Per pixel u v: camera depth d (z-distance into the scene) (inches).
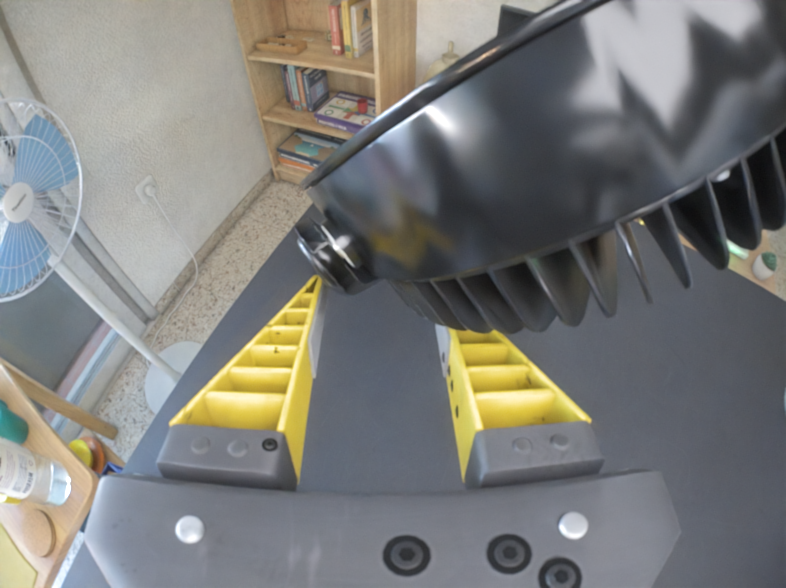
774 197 2.26
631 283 26.91
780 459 19.13
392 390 23.29
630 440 21.18
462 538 2.59
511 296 3.43
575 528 2.55
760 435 20.30
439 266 3.45
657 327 25.03
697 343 24.27
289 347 4.80
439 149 2.66
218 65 51.60
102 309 37.34
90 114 36.33
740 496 18.37
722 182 2.50
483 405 4.13
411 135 2.69
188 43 44.56
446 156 2.67
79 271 44.15
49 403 37.75
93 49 32.29
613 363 23.80
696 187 2.24
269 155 71.75
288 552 2.46
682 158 2.08
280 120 63.29
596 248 3.28
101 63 34.28
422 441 21.74
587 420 3.73
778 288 63.61
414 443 21.69
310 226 4.59
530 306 3.59
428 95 2.43
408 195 3.08
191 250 63.69
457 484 20.46
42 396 36.50
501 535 2.59
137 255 52.71
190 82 48.49
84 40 30.56
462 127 2.48
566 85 2.08
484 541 2.56
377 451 21.47
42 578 17.13
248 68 55.86
